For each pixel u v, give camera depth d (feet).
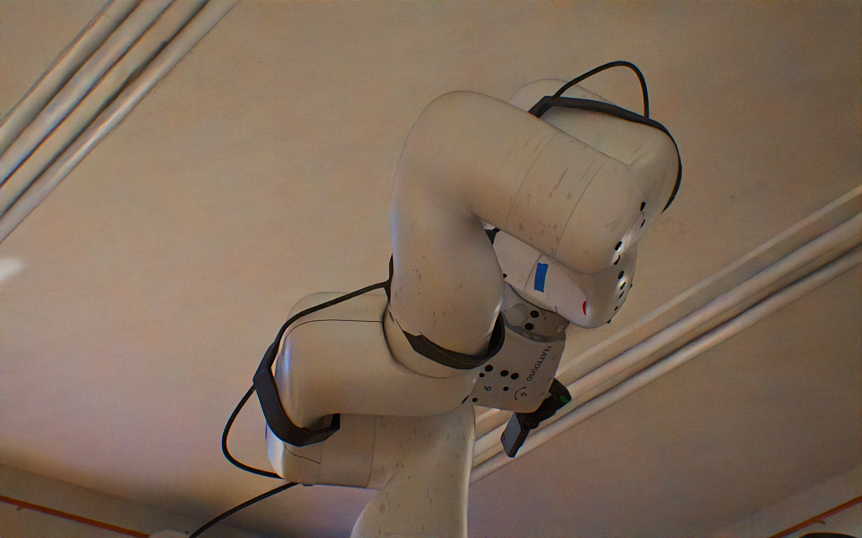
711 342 13.334
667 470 15.727
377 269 12.805
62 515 15.393
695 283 13.029
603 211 3.996
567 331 13.604
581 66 10.848
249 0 10.286
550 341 5.624
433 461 4.614
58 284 12.921
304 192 11.961
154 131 11.353
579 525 16.721
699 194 12.045
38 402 14.474
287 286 12.988
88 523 15.527
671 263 12.790
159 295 13.072
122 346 13.709
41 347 13.705
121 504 15.998
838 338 13.754
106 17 10.292
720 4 10.373
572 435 15.114
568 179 4.022
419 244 4.093
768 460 15.581
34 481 15.546
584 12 10.417
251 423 14.844
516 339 5.620
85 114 10.950
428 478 4.585
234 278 12.884
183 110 11.170
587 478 15.845
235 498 16.104
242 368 14.033
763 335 13.698
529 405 5.817
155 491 15.955
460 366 4.338
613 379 13.964
